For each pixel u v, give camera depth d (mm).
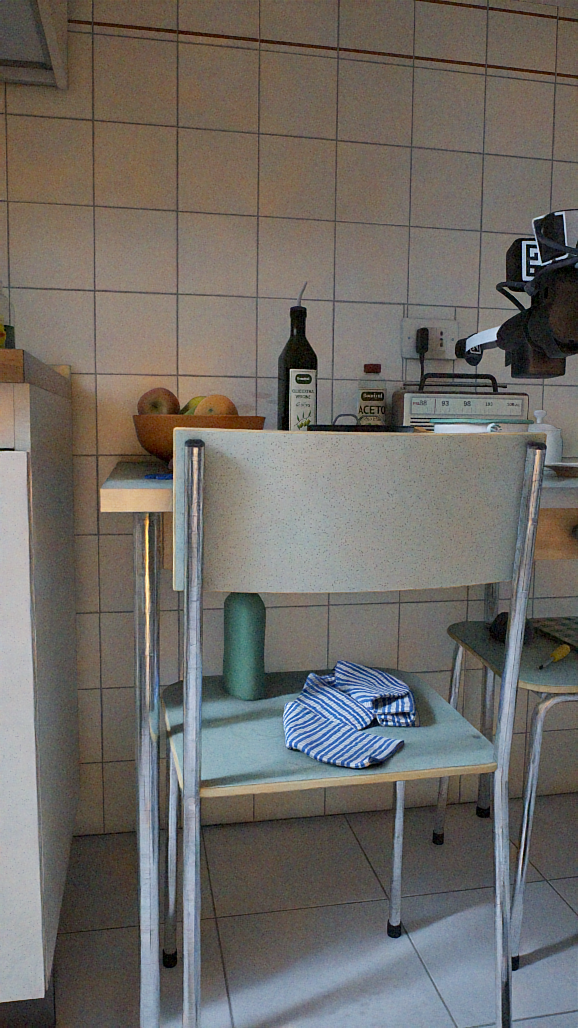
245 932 1234
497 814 851
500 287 763
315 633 1567
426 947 1201
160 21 1379
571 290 657
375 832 1551
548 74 1528
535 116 1533
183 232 1429
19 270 1382
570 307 659
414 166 1498
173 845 1117
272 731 926
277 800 1592
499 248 1550
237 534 734
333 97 1453
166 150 1407
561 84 1537
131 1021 1040
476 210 1532
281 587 748
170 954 1146
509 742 840
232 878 1385
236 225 1446
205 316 1454
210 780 795
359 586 759
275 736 911
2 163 1356
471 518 776
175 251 1430
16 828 912
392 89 1473
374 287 1510
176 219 1425
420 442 738
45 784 978
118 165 1394
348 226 1486
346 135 1466
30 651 892
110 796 1524
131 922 1255
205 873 1399
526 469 776
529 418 1604
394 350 1532
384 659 1602
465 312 1551
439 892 1350
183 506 725
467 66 1495
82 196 1388
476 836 1538
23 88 1349
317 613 1563
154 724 898
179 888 1352
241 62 1414
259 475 721
